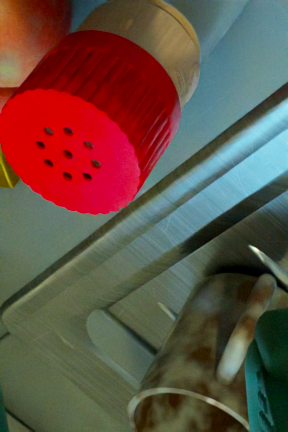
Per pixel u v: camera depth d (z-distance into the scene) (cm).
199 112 51.4
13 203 62.1
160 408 58.2
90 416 74.9
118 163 36.2
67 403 75.0
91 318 66.8
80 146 36.4
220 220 55.6
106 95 35.3
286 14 45.6
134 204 57.6
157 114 36.8
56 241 62.9
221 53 48.4
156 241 58.8
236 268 58.6
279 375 17.8
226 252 58.1
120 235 59.5
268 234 55.8
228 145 51.6
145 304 64.2
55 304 66.9
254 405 18.7
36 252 64.4
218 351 53.7
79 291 64.9
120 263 61.4
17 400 77.6
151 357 67.0
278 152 50.8
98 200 38.0
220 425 59.2
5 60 44.4
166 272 61.3
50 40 45.0
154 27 38.6
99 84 35.6
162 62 38.1
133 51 37.0
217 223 55.9
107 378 70.3
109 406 72.2
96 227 60.5
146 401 56.9
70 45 37.2
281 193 53.4
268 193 53.2
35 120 36.5
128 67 36.5
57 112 35.8
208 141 52.5
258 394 18.3
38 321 69.0
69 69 35.9
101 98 35.1
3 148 38.1
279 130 49.8
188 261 59.9
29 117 36.5
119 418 72.8
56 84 35.3
